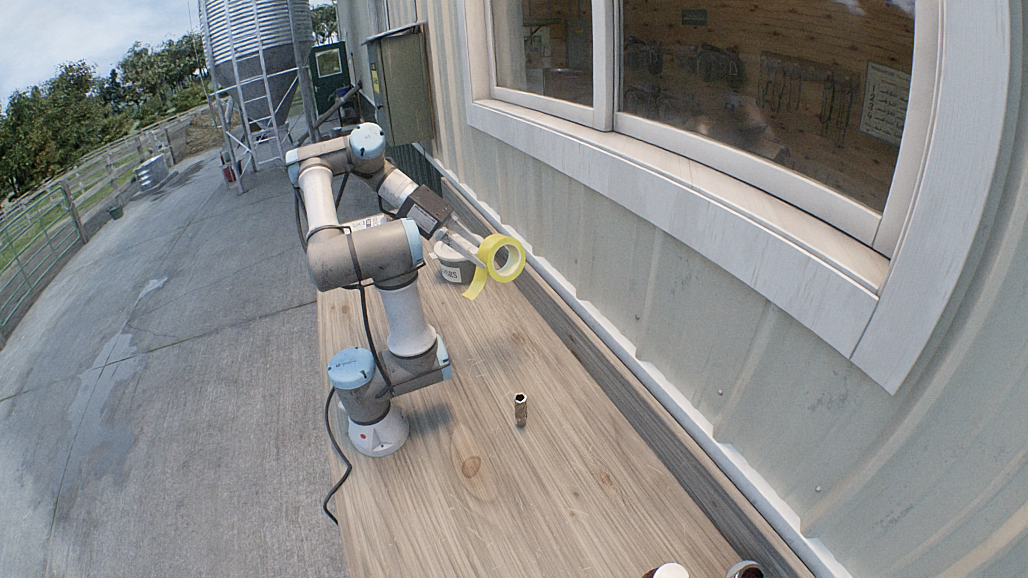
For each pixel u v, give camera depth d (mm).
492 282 1209
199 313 2620
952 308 202
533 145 908
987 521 117
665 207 560
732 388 527
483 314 1082
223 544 1162
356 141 623
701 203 489
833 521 344
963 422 182
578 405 801
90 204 7623
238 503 1350
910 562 208
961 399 188
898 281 248
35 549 646
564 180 869
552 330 1009
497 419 786
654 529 551
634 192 619
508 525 589
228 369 2095
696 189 496
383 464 699
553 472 672
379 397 655
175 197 5844
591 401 807
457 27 1215
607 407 789
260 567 1112
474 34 1105
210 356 2194
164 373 2034
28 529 713
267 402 1884
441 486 659
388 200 752
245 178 5983
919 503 221
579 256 861
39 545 687
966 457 171
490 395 842
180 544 1102
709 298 548
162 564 986
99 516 1055
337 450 692
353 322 1081
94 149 25356
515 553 544
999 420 136
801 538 385
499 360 931
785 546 392
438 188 2084
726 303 515
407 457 713
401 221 583
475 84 1191
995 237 144
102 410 1675
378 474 679
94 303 2847
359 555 536
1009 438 119
